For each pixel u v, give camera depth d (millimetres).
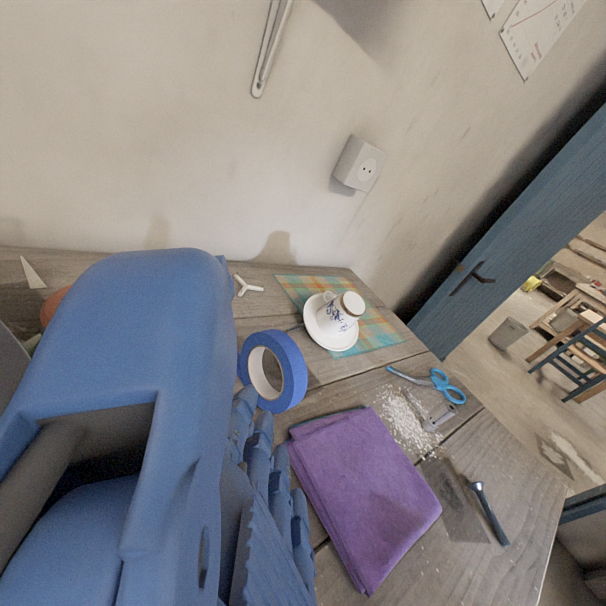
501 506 432
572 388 3516
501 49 626
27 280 369
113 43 331
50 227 413
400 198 786
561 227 1258
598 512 1515
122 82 353
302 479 323
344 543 287
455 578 326
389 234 878
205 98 404
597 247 7935
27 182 370
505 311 4964
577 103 934
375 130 591
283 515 115
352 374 511
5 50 302
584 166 903
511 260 1210
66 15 306
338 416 406
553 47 707
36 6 295
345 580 277
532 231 1087
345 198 677
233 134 454
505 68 668
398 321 752
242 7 365
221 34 370
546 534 433
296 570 64
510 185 1081
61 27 308
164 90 376
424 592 301
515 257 1210
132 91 362
